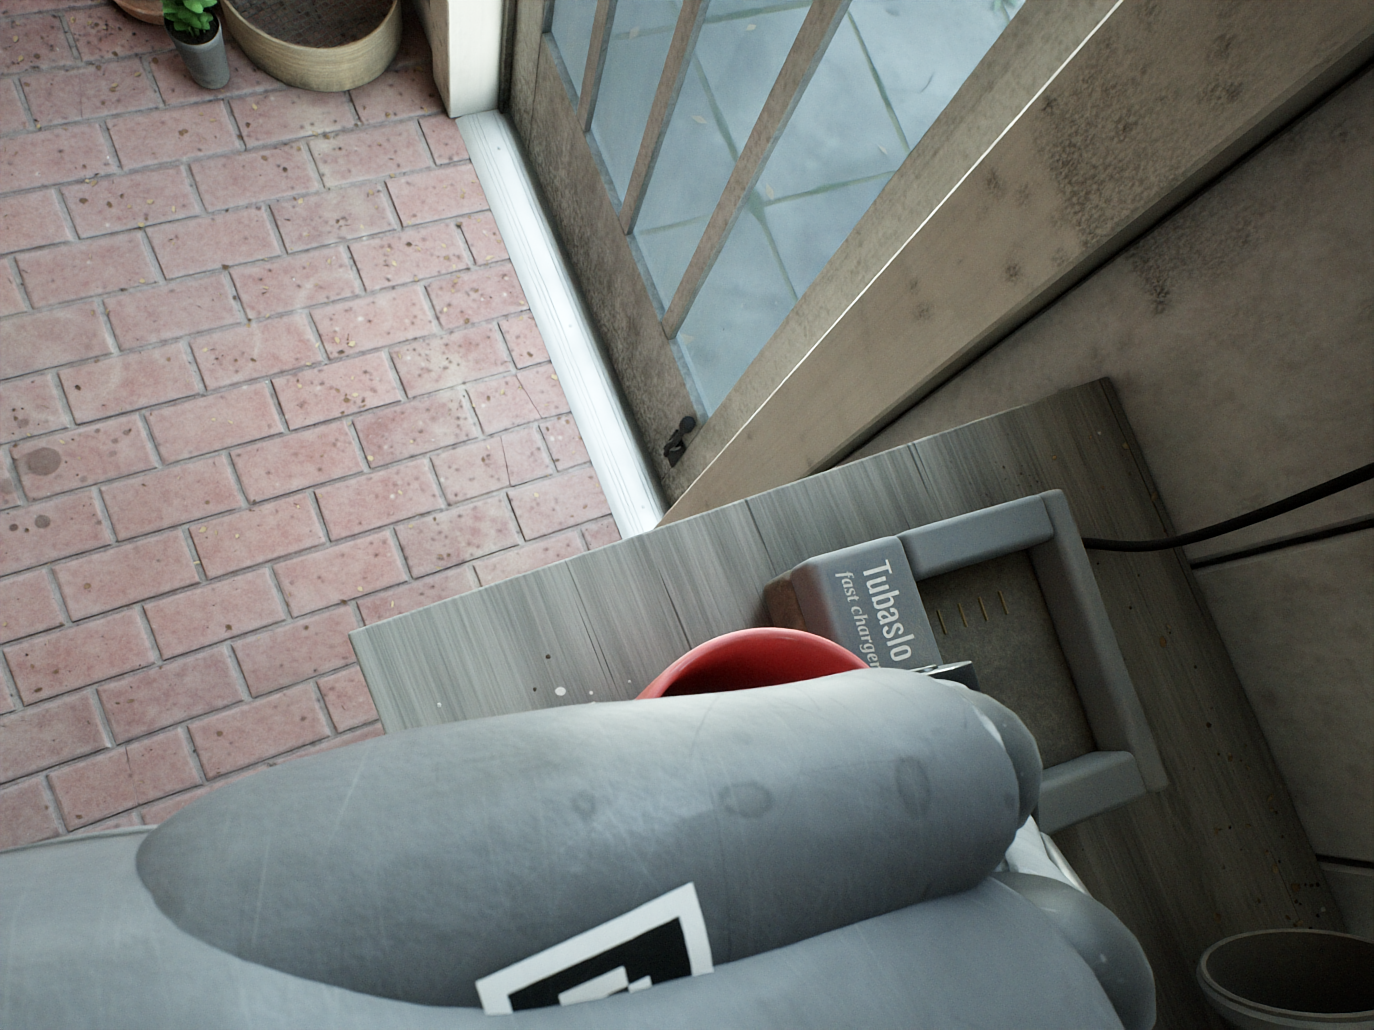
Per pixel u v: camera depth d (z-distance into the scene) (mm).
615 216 973
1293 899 347
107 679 996
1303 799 351
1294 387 297
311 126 1137
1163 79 283
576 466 1156
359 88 1159
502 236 1174
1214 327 315
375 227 1137
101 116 1081
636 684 300
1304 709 336
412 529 1094
